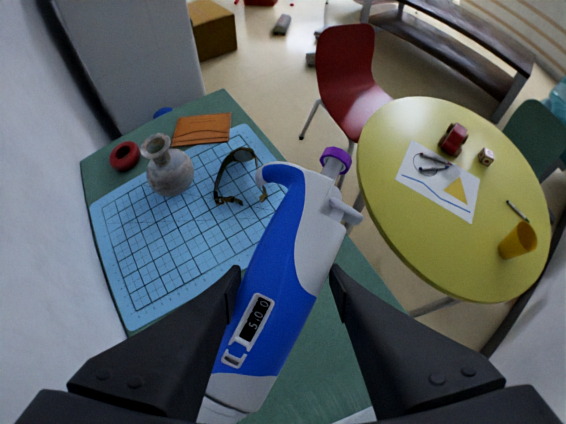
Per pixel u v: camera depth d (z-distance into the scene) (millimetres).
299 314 137
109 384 52
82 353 188
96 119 726
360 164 599
